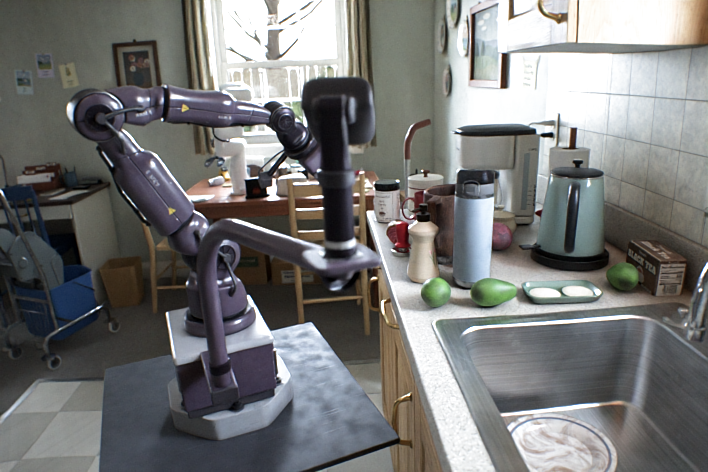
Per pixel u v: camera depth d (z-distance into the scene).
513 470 0.560
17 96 3.251
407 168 2.417
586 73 1.393
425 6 3.280
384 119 3.490
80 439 1.970
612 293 1.011
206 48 3.215
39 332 2.583
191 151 3.462
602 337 0.915
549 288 1.023
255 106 0.838
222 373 0.721
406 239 1.269
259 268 3.478
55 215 2.939
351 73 3.330
